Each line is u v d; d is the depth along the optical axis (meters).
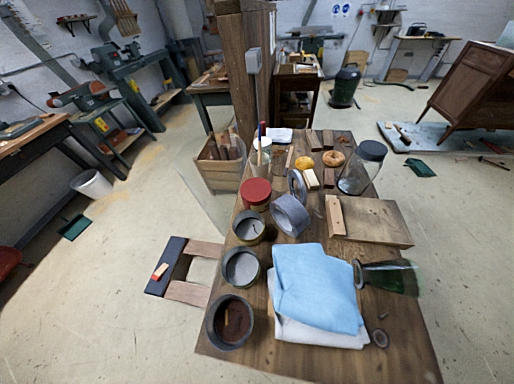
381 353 0.291
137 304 1.056
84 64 1.799
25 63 1.335
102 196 1.734
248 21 0.628
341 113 2.440
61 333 0.973
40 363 0.876
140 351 0.895
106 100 1.840
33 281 1.209
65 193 1.749
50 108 1.556
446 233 1.149
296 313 0.318
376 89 2.933
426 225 1.206
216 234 1.339
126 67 2.004
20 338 0.963
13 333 0.983
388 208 0.469
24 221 1.436
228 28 0.571
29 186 1.457
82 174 1.691
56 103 1.424
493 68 1.142
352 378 0.275
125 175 1.897
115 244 1.364
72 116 1.685
